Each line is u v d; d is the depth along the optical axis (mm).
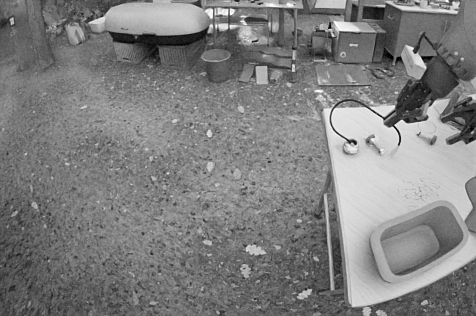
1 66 913
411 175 341
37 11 1435
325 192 669
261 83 1945
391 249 176
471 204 199
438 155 376
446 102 577
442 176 312
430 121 503
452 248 97
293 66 1963
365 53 2335
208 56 2029
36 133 628
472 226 137
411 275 80
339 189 337
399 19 2163
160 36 1919
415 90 365
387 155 411
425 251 140
